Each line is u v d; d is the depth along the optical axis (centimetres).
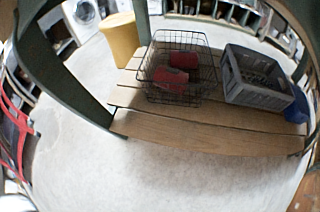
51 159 52.0
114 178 48.6
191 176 47.4
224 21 125.3
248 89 30.2
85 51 117.2
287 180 25.0
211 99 42.8
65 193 40.2
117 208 39.6
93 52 112.1
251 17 111.5
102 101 74.3
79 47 126.8
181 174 48.4
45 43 11.5
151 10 148.5
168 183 46.6
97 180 47.6
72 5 79.5
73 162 52.4
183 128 37.6
